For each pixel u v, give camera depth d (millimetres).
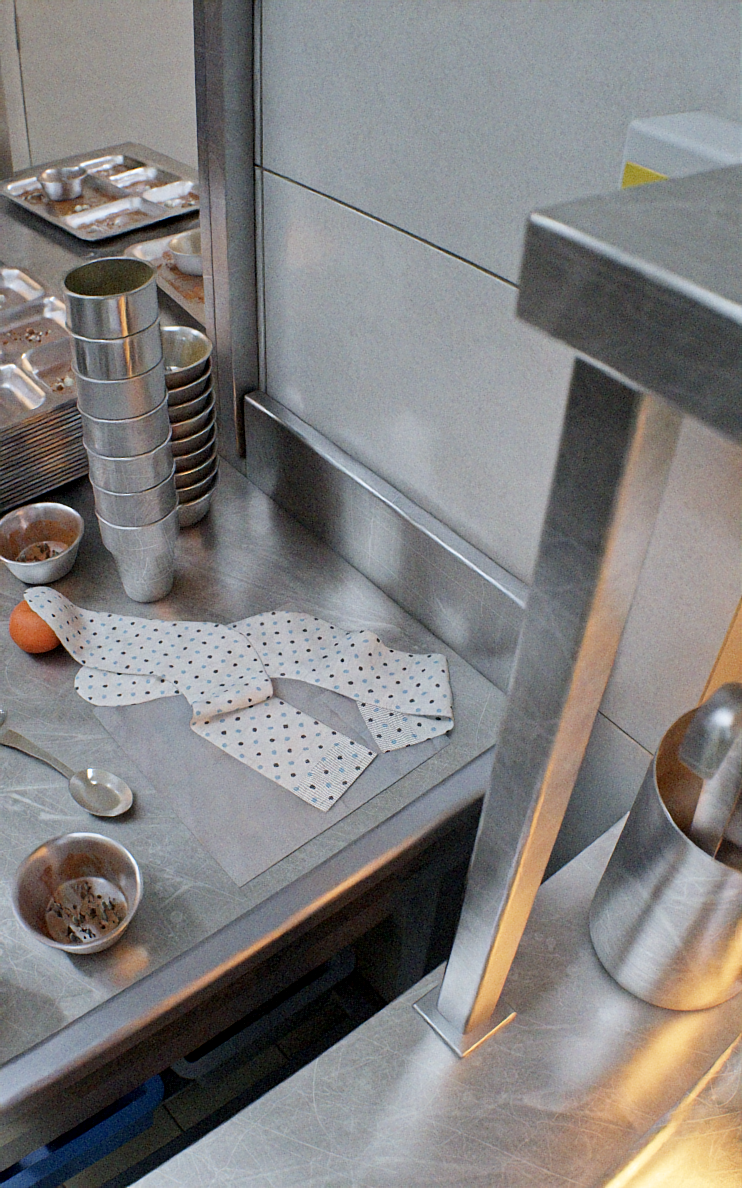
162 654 810
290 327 864
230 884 662
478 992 518
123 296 646
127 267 695
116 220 1448
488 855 436
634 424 264
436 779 737
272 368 920
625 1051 561
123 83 2331
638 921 547
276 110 737
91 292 701
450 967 529
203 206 827
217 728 758
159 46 2328
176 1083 1178
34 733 749
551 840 430
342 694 787
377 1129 522
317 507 914
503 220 610
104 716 764
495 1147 515
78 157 1713
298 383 895
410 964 1039
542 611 331
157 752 740
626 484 278
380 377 793
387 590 880
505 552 765
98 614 846
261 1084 1186
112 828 690
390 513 822
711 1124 520
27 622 788
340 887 643
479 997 525
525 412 678
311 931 645
